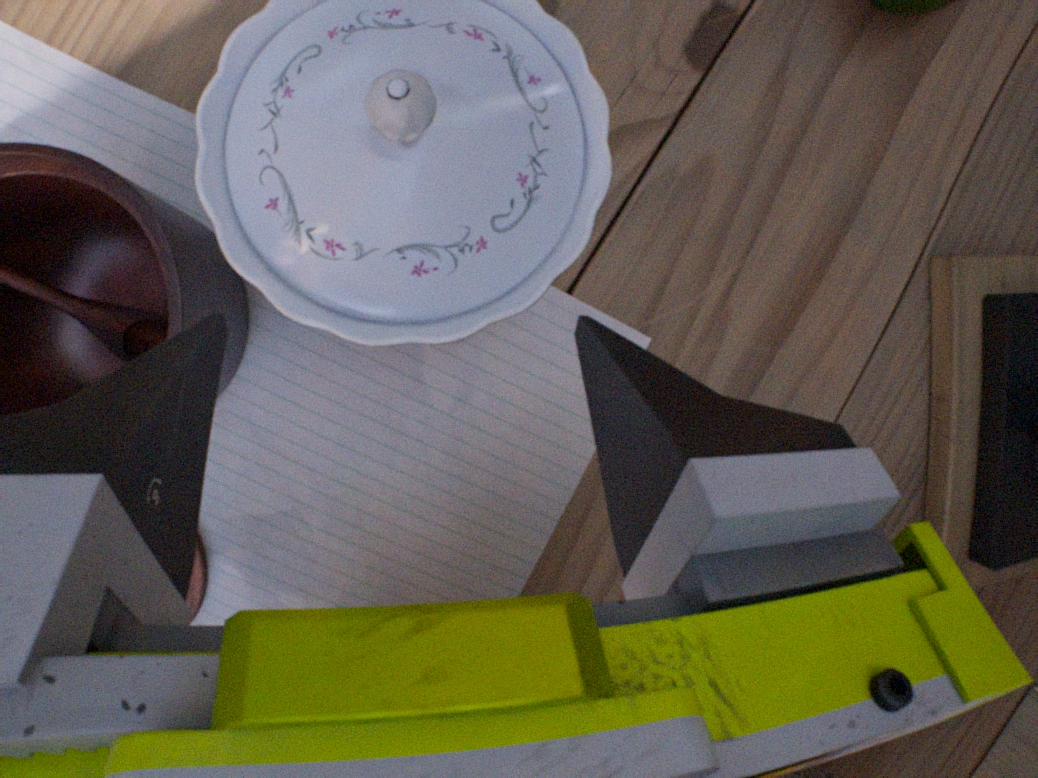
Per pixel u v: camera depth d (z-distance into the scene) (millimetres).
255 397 208
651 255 227
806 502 82
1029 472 241
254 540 215
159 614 80
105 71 182
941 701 71
